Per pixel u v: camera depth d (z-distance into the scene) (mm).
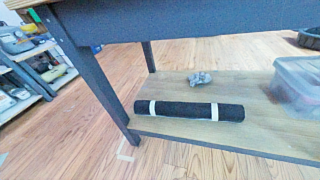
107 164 712
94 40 311
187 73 910
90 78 409
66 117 1090
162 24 241
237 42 1756
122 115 579
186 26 232
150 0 219
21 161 819
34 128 1046
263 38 1720
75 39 325
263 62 1263
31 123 1103
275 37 1682
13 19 1432
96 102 1190
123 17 252
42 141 922
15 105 1170
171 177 612
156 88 827
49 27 309
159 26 245
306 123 486
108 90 477
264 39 1689
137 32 266
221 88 724
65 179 685
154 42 2387
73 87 1500
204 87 755
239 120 495
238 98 643
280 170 565
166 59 1696
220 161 632
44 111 1213
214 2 197
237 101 629
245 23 205
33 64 1346
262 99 613
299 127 479
